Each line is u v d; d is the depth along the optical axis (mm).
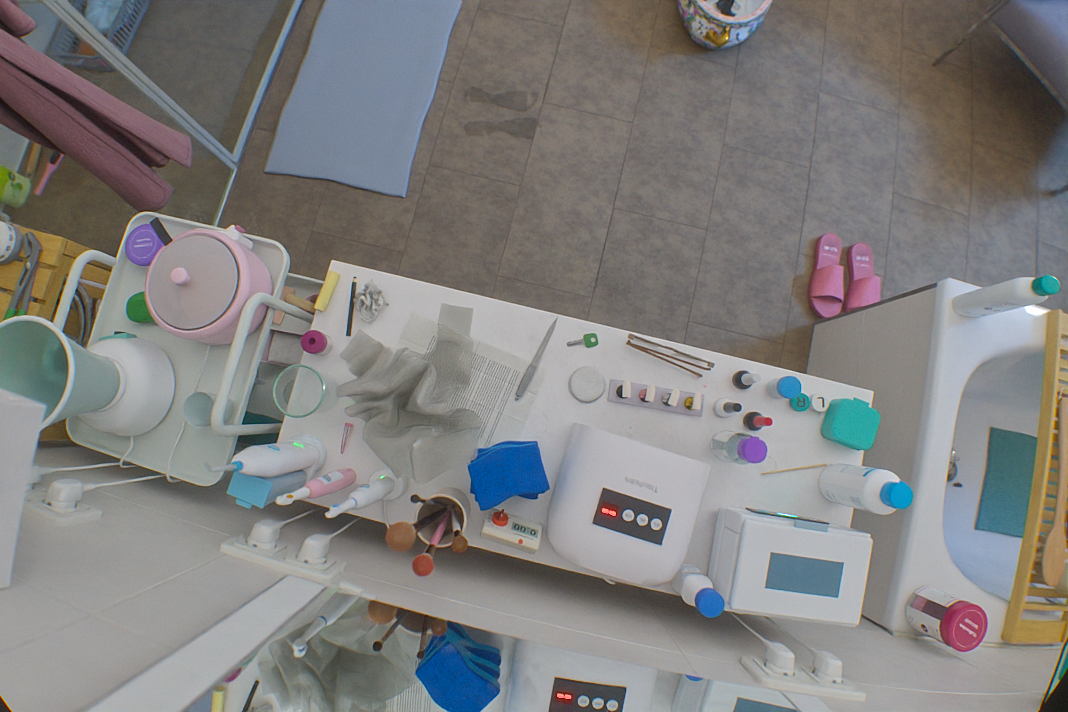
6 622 344
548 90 1755
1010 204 1712
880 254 1681
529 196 1702
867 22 1808
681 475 749
